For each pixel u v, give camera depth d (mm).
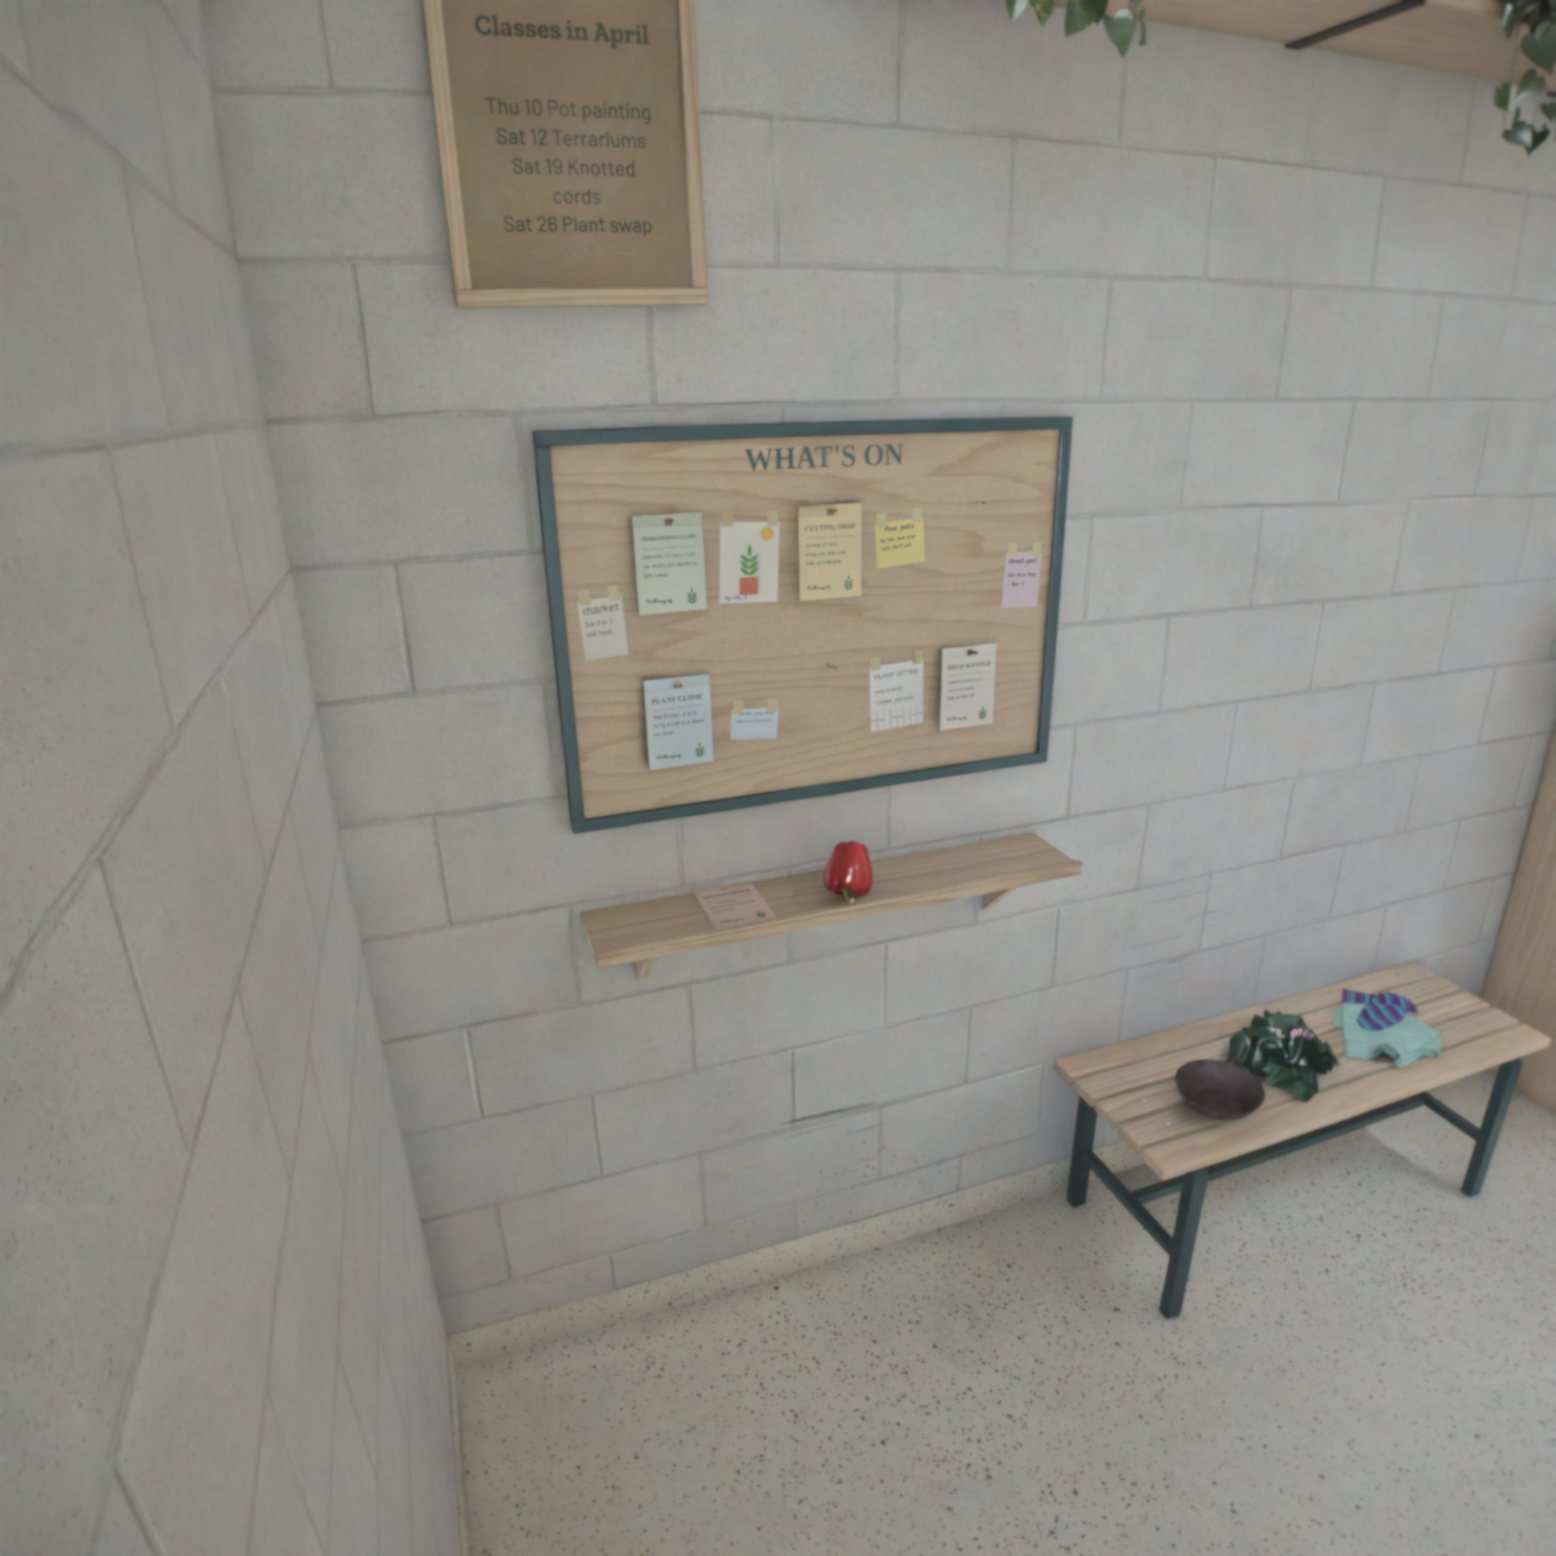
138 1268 482
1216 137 1665
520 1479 1790
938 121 1507
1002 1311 2120
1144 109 1607
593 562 1541
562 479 1484
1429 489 2093
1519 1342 1985
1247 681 2097
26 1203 380
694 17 1330
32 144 539
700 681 1647
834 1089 2090
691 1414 1911
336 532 1423
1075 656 1926
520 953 1744
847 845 1759
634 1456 1831
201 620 827
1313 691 2172
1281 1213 2349
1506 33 1484
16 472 473
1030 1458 1811
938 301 1603
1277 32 1590
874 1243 2285
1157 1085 2138
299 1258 832
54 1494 357
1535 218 1951
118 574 617
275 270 1290
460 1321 1971
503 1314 2001
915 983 2066
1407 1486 1723
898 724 1820
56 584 509
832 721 1773
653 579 1562
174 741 696
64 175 592
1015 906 2087
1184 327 1767
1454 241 1902
